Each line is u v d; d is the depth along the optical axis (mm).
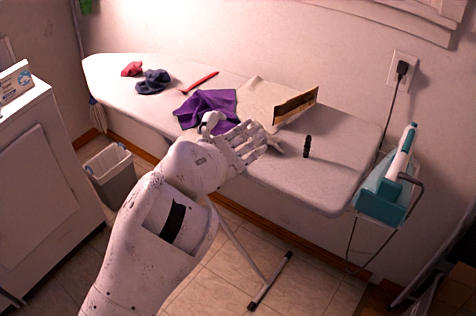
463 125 717
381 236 1163
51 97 991
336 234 1322
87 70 1096
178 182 359
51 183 1104
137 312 270
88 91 1971
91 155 2039
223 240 1572
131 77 1026
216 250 1527
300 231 1465
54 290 1264
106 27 1428
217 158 422
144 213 292
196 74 1029
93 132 2150
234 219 1672
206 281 1396
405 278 1213
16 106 882
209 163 394
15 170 917
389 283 1284
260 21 931
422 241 1042
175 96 922
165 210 311
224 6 969
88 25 1520
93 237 1507
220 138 532
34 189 1029
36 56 1476
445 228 941
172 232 313
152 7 1158
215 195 1708
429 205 940
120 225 295
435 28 613
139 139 1902
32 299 1193
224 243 1559
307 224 1401
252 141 596
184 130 797
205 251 325
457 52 618
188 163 361
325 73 913
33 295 1212
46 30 1453
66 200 1207
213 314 1271
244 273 1433
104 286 272
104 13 1368
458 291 766
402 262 1170
